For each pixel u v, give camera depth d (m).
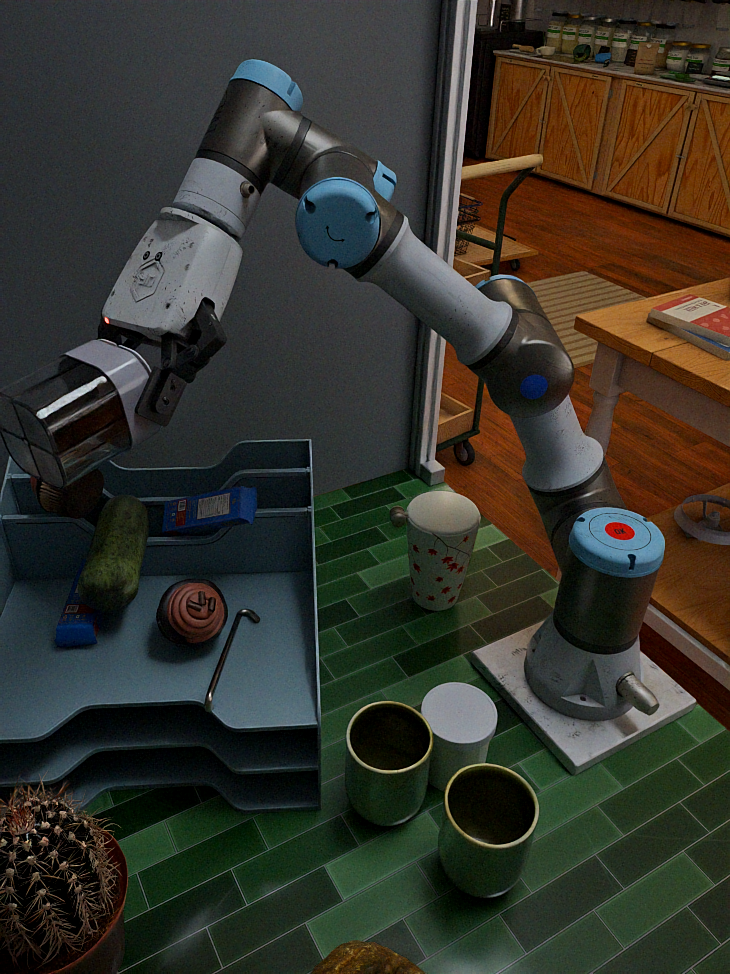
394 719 0.756
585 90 5.273
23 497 0.827
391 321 1.096
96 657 0.745
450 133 0.958
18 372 0.872
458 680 0.899
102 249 0.851
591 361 3.277
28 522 0.787
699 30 5.031
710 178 4.675
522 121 5.837
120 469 0.866
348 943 0.615
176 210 0.634
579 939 0.667
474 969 0.645
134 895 0.687
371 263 0.609
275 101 0.651
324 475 1.179
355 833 0.741
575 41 5.727
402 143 0.966
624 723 0.833
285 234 0.949
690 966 0.651
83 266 0.850
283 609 0.804
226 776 0.780
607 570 0.747
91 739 0.741
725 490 2.165
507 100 5.908
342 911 0.681
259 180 0.661
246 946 0.655
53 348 0.878
